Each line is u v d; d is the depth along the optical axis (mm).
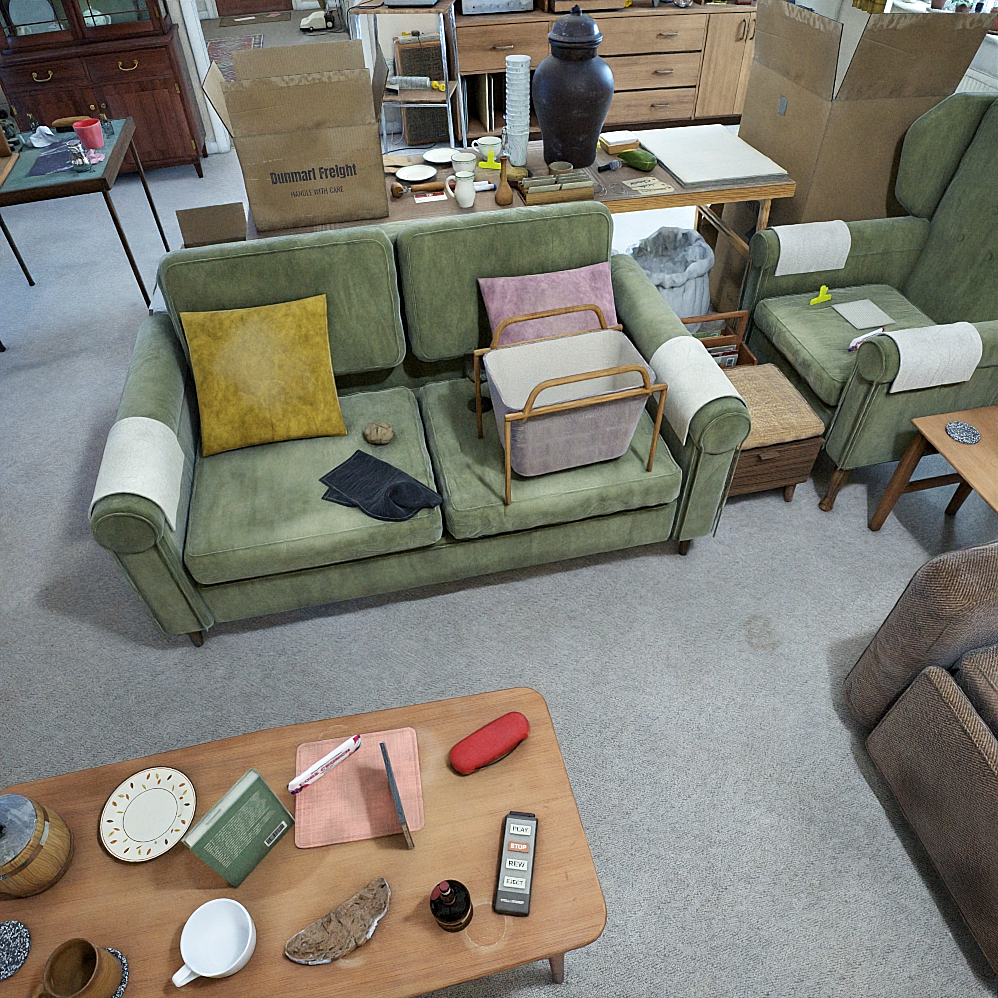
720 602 2032
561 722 1784
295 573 1764
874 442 2047
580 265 1984
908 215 2484
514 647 1940
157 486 1565
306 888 1127
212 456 1846
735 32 4338
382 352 2007
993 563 1355
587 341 1739
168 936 1076
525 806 1218
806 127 2274
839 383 2037
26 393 2792
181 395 1869
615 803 1639
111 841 1163
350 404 1977
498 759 1278
